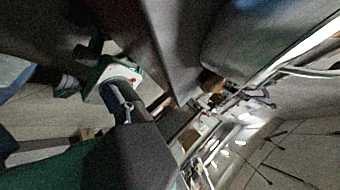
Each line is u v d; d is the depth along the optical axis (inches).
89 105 37.18
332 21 3.38
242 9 4.49
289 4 3.81
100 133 51.50
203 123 69.06
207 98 229.94
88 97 19.97
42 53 23.94
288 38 3.78
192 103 79.16
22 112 28.99
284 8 3.85
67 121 36.62
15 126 30.40
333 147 105.27
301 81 122.90
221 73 6.32
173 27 4.04
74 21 20.98
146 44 5.28
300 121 150.89
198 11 4.46
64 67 26.78
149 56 6.60
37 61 24.34
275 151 133.96
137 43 6.82
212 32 5.32
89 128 44.66
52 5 21.43
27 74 2.94
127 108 4.42
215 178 188.70
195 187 97.88
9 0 19.92
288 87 133.80
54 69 26.20
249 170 139.36
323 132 120.81
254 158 148.26
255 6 4.26
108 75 19.46
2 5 19.94
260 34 4.14
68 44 24.77
